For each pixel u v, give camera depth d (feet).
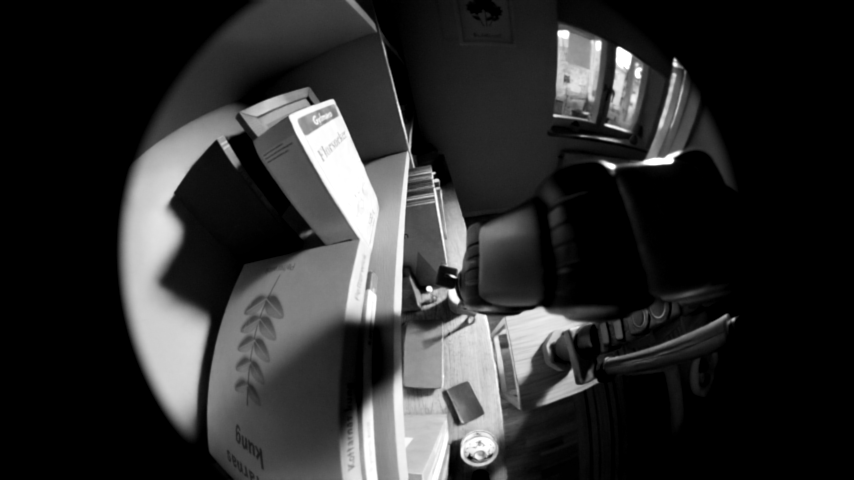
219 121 0.380
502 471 0.650
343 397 0.239
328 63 0.602
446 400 1.142
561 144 3.432
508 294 0.221
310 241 0.747
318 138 0.343
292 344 0.298
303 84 0.663
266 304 0.373
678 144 2.152
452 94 2.693
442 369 1.257
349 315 0.345
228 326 0.335
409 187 1.141
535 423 2.009
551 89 2.366
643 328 0.501
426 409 1.110
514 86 2.464
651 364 0.467
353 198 0.533
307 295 0.375
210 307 0.412
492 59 2.050
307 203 0.413
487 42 1.742
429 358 1.323
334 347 0.291
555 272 0.170
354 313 0.366
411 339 1.445
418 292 1.660
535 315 1.993
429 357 1.329
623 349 2.248
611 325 0.839
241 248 0.570
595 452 1.109
